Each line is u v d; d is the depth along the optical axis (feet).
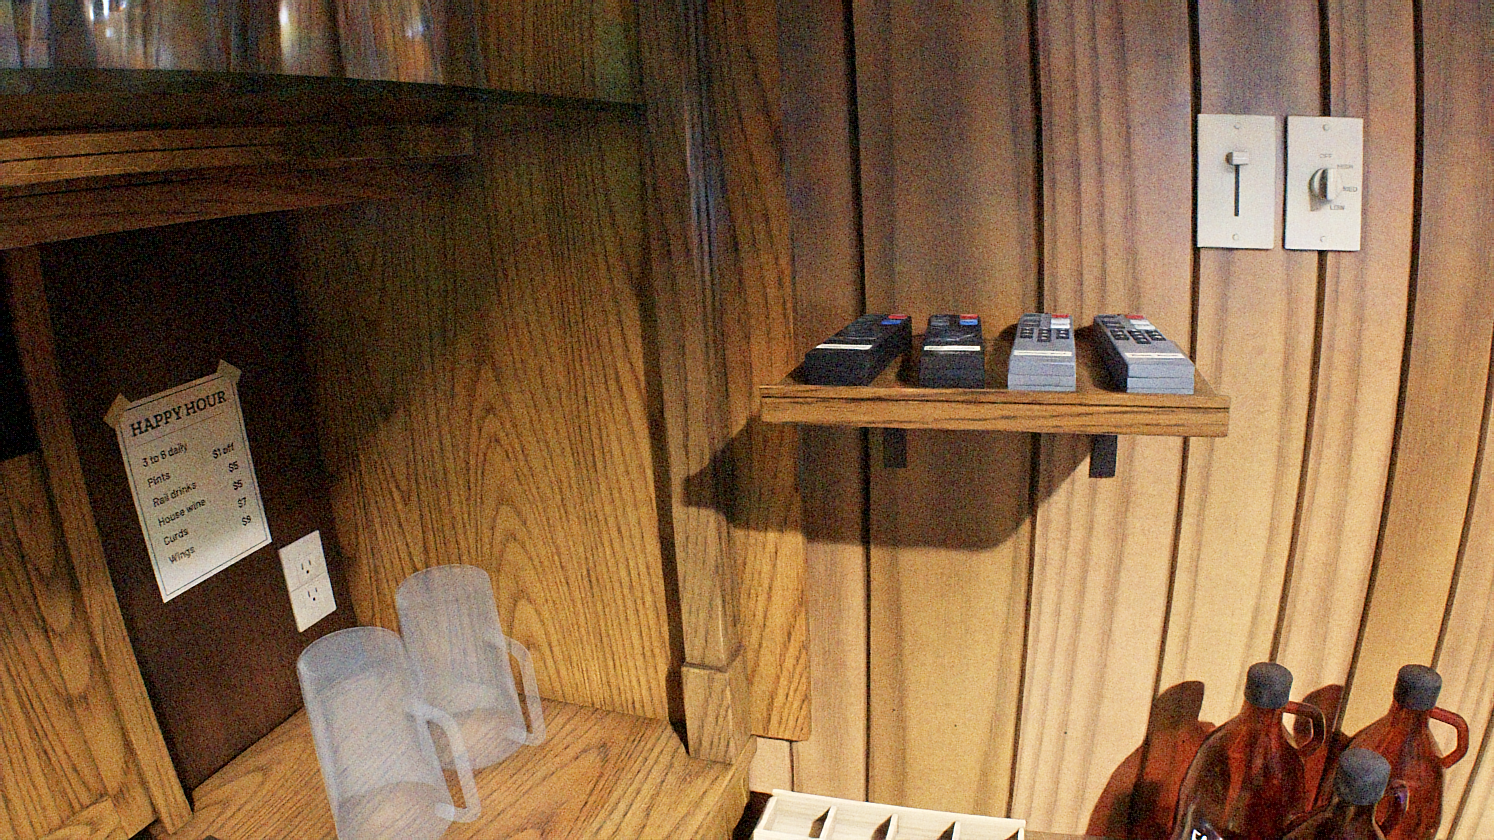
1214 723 2.607
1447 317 2.078
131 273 2.583
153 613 2.672
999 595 2.751
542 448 3.099
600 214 2.796
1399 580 2.292
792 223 2.655
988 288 2.527
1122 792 2.776
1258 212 2.195
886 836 2.866
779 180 2.578
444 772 2.942
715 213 2.669
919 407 1.899
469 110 2.859
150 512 2.675
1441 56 1.913
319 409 3.436
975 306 2.553
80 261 2.390
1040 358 1.881
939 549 2.782
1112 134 2.298
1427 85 1.949
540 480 3.138
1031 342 2.053
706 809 2.726
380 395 3.299
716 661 2.898
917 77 2.438
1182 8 2.140
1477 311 2.040
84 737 2.290
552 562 3.216
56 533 2.236
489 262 2.980
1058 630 2.714
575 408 3.010
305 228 3.229
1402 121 2.001
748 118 2.560
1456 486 2.169
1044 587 2.696
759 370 2.752
